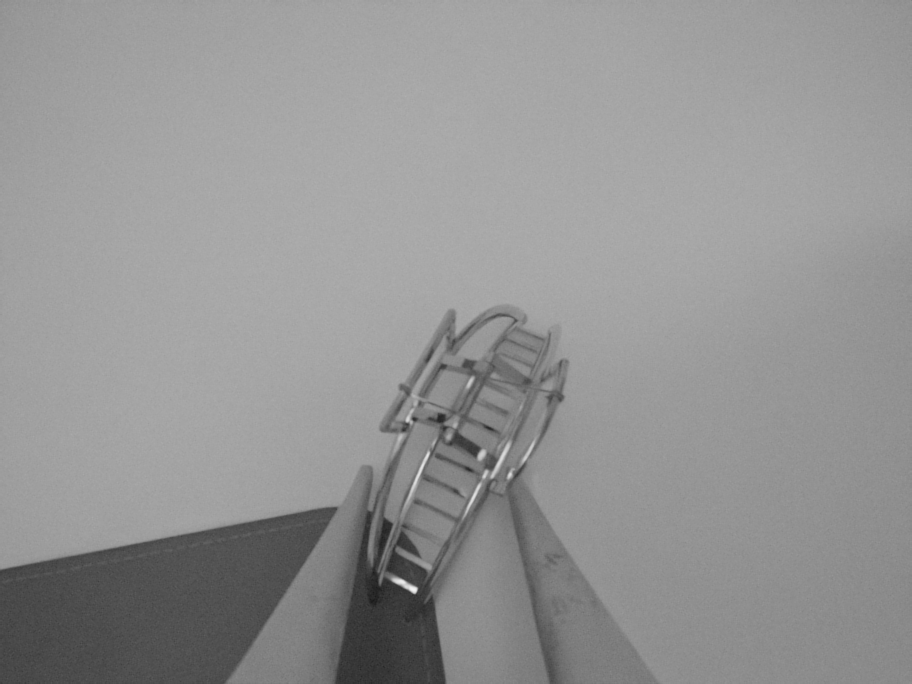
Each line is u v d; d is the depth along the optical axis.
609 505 0.198
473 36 0.298
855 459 0.202
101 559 0.193
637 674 0.101
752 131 0.265
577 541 0.194
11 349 0.232
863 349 0.219
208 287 0.241
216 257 0.247
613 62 0.287
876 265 0.234
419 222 0.250
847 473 0.200
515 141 0.268
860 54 0.283
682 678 0.177
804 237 0.241
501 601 0.187
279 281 0.241
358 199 0.257
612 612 0.185
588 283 0.235
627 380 0.217
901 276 0.231
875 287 0.230
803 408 0.210
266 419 0.216
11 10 0.319
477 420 0.193
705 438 0.207
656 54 0.288
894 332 0.221
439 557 0.179
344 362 0.224
